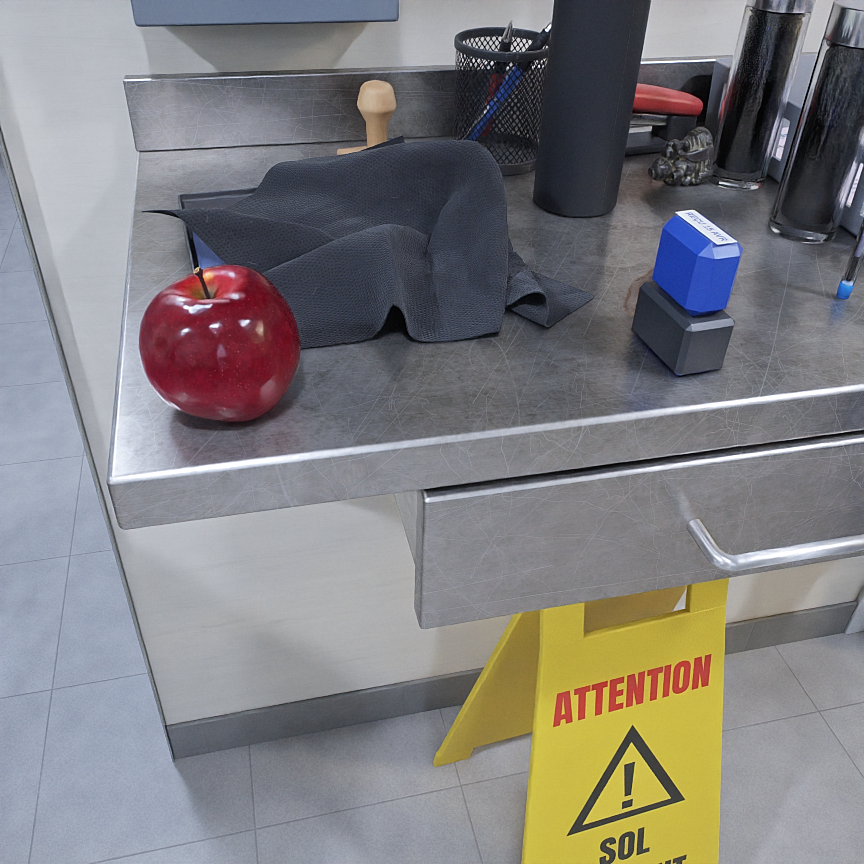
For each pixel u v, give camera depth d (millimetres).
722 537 534
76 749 1291
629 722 919
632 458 475
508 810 1236
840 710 1387
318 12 650
